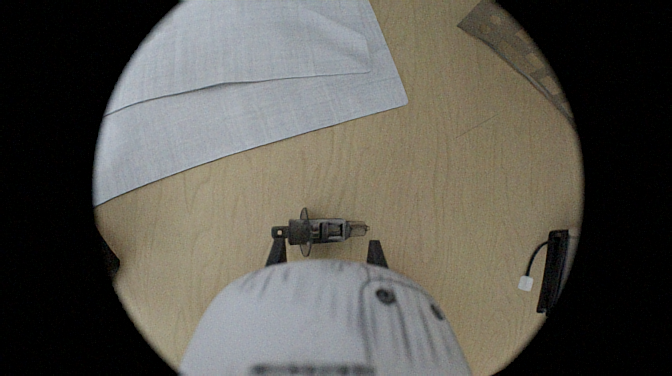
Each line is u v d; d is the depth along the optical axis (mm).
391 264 124
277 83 115
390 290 50
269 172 115
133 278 102
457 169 132
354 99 122
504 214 137
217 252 110
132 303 100
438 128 131
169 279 105
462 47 136
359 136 123
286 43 115
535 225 142
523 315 140
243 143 112
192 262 107
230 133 111
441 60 133
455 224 131
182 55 106
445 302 129
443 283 129
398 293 50
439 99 131
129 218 102
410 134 128
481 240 134
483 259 134
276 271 54
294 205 116
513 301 138
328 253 119
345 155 121
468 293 131
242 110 112
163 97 105
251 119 113
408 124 128
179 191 107
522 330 140
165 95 104
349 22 121
